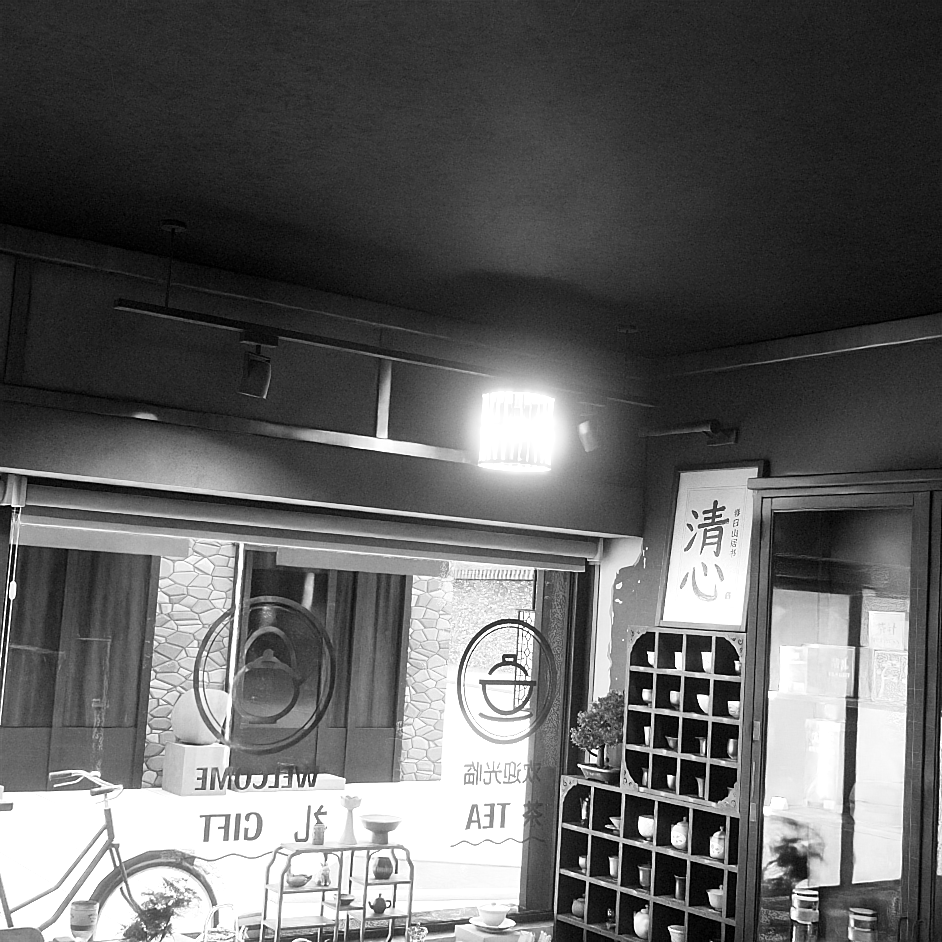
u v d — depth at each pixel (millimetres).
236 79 2267
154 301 3518
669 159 2526
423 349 3996
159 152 2671
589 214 2904
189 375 3565
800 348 3942
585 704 4594
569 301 3721
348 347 3422
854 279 3301
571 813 4475
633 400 3973
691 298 3599
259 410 3678
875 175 2543
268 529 3919
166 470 3517
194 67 2227
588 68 2130
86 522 3608
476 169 2654
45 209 3131
